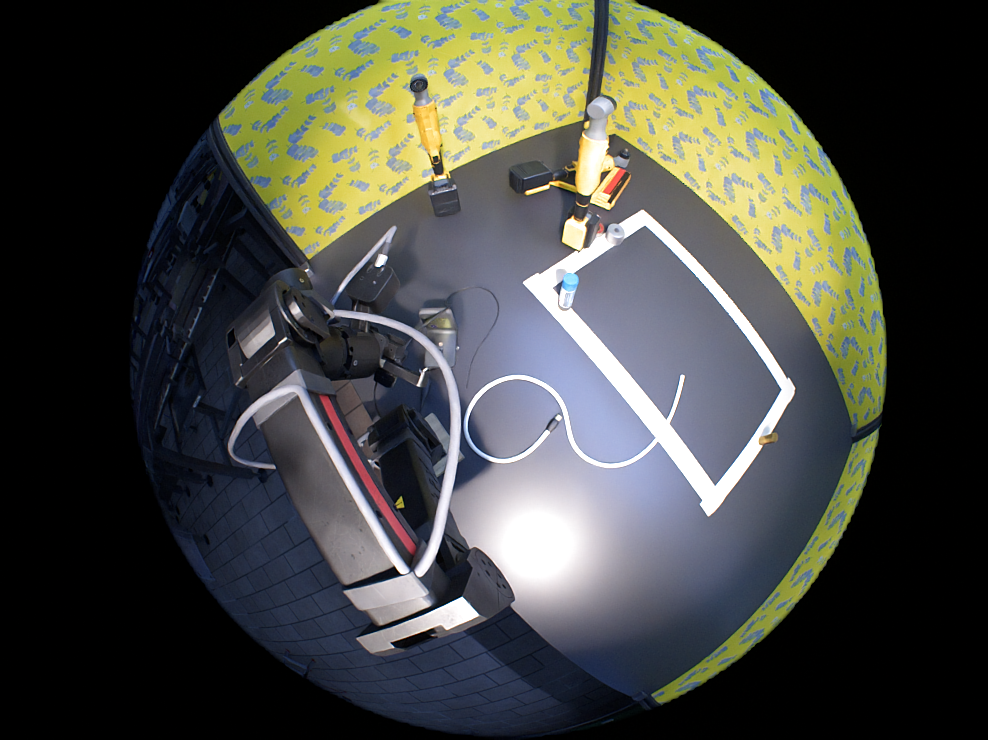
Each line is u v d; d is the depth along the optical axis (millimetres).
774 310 616
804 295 575
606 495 512
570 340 602
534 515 506
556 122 807
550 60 570
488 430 555
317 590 1083
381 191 684
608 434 546
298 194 529
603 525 495
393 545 143
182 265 622
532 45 500
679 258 660
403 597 135
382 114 502
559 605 448
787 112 239
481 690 899
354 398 1397
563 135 813
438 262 666
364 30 263
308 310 227
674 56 410
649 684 340
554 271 650
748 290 634
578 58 591
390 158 619
